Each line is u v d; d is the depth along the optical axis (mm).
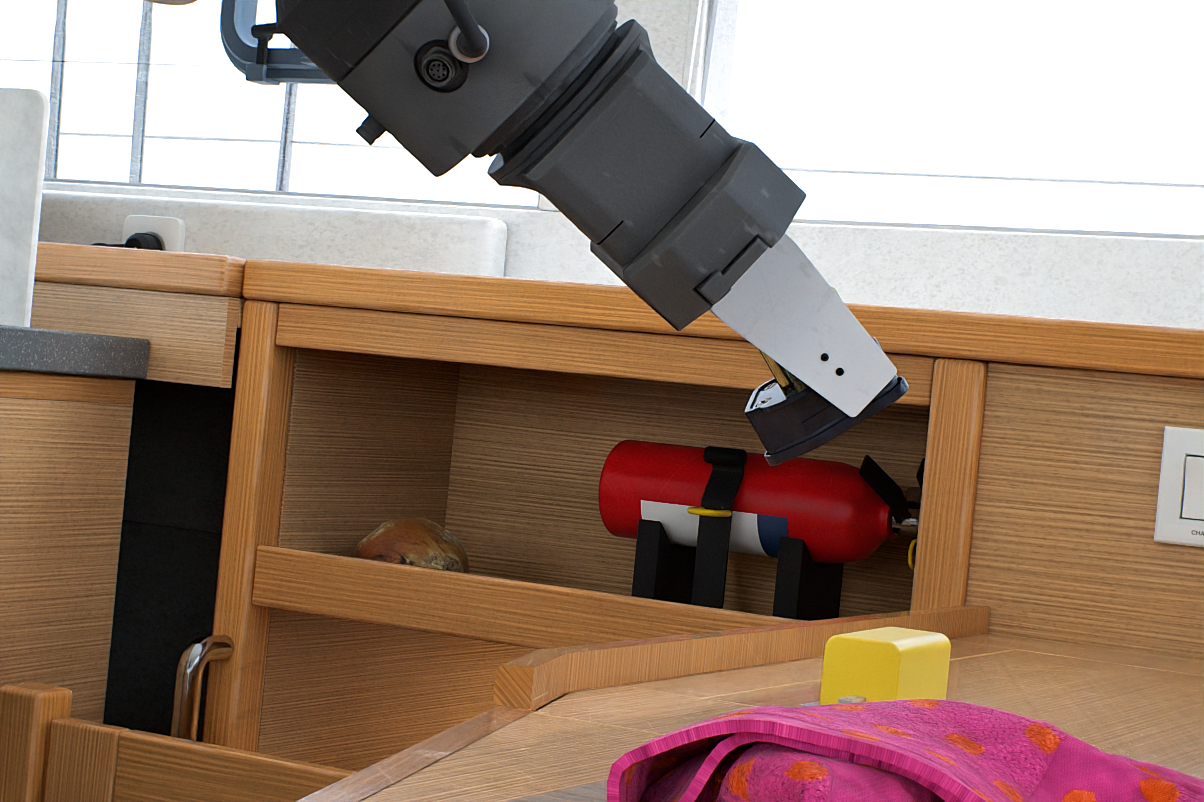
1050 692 1432
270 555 2093
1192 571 1734
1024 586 1791
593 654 1244
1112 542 1762
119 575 2678
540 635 1969
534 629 1971
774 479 2032
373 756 2304
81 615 2091
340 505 2211
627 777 794
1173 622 1739
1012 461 1798
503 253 2452
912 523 2000
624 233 718
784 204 712
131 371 2107
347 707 2257
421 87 713
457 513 2365
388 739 2324
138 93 3773
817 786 742
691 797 784
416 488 2321
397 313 2044
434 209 2508
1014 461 1798
